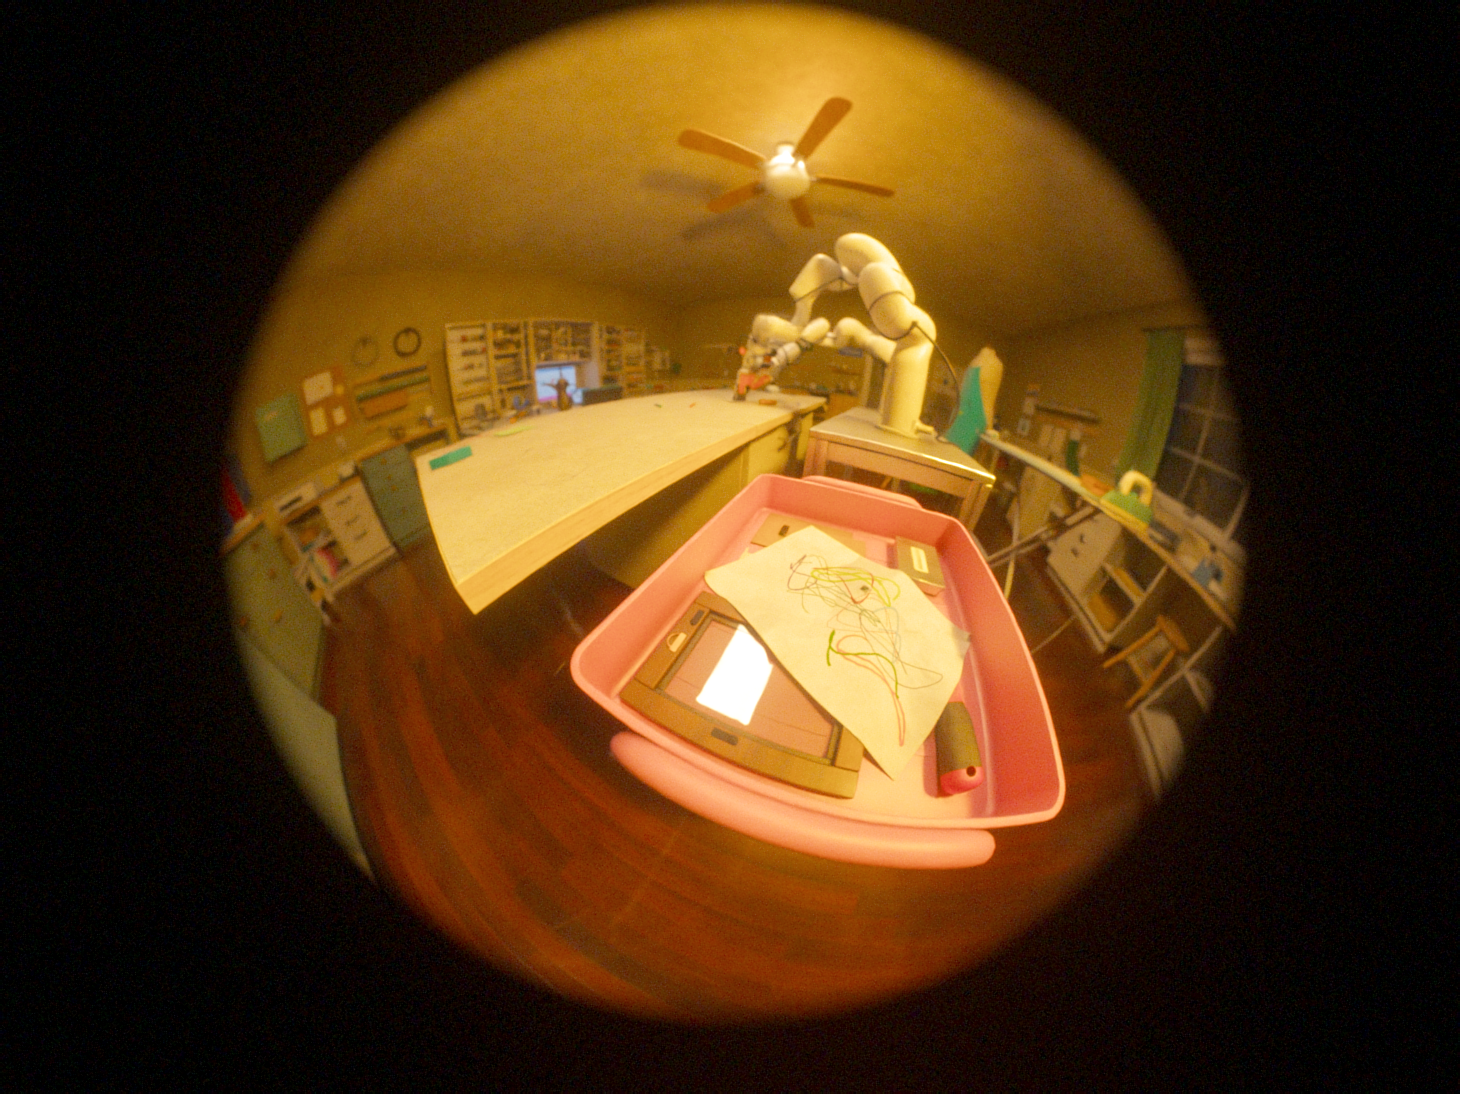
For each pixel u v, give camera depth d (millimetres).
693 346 4612
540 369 2304
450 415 1599
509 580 127
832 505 417
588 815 351
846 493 397
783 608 267
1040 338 1463
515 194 544
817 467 475
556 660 796
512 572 129
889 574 293
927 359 422
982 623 196
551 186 621
